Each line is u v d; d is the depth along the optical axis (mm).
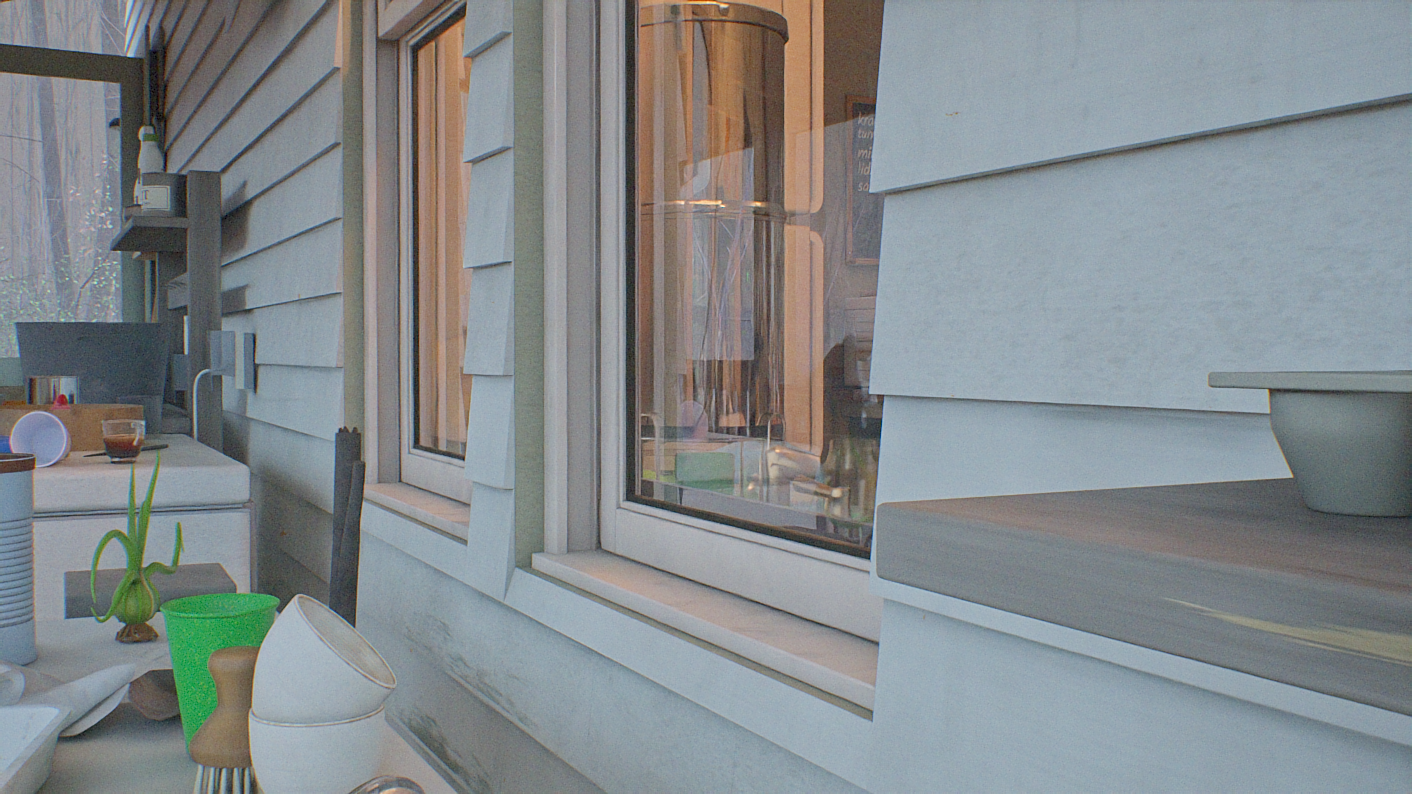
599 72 1509
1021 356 718
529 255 1494
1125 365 650
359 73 2272
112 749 1027
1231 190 600
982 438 760
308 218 2473
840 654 986
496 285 1529
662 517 1362
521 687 1450
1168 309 628
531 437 1500
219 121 3543
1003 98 731
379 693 851
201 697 981
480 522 1584
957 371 766
